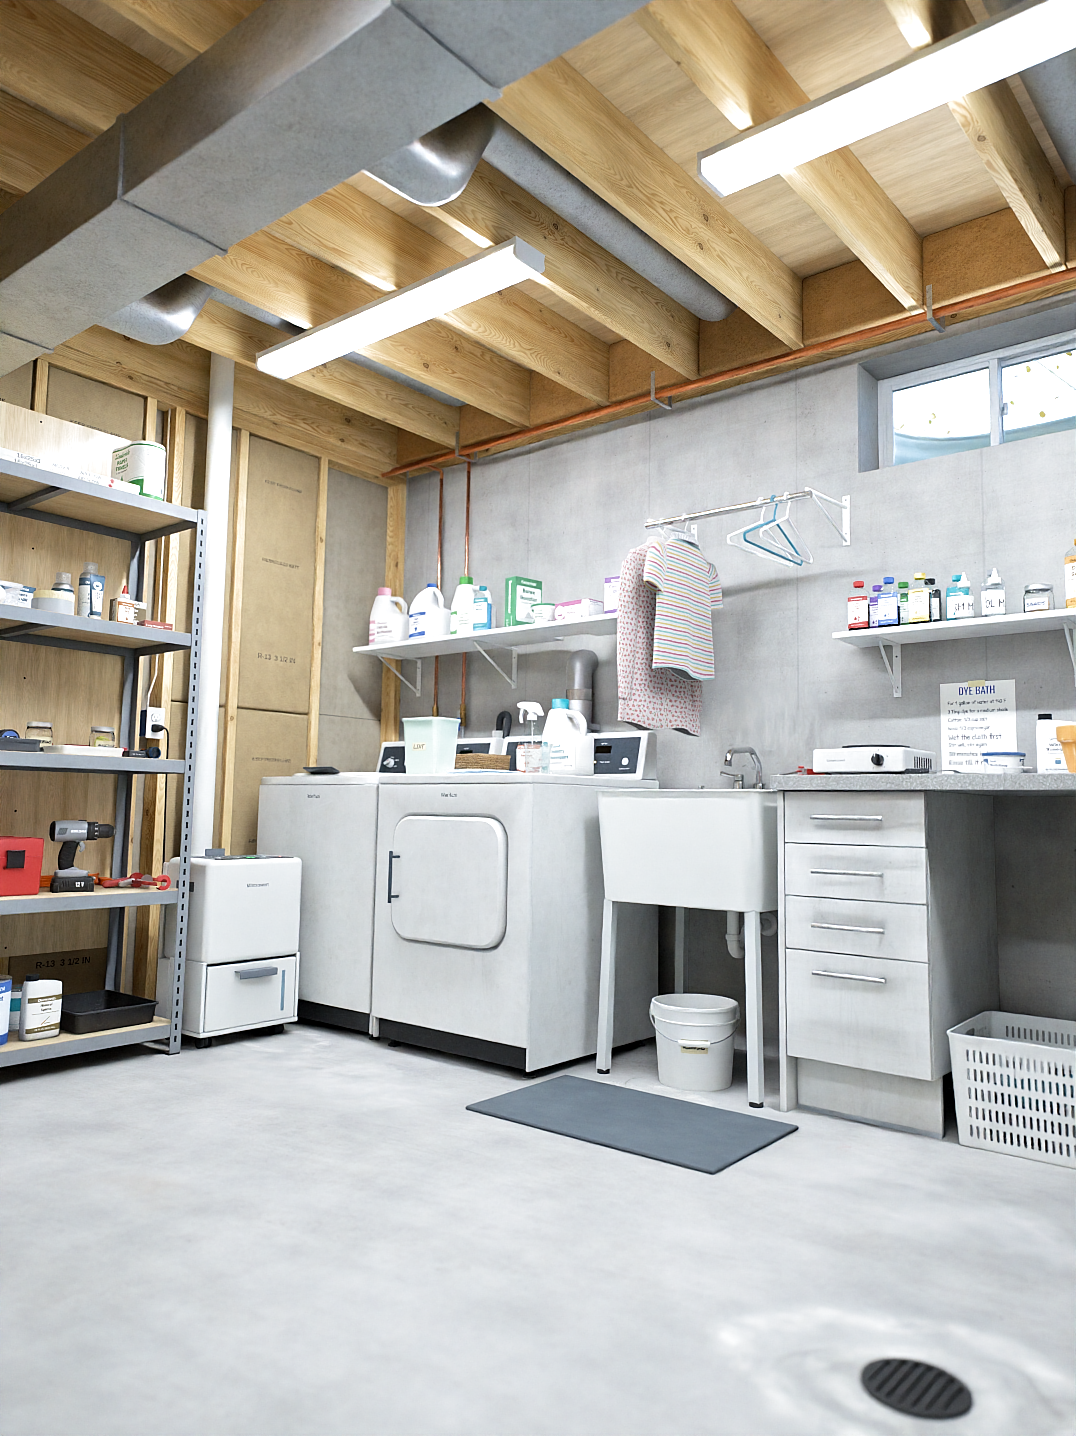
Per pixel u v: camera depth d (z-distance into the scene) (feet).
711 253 10.068
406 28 6.038
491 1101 9.210
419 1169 7.560
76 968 11.682
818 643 11.398
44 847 11.410
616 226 9.639
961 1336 5.307
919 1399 4.719
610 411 12.912
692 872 9.888
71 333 10.050
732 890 9.610
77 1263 5.966
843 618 11.238
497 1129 8.527
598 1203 6.967
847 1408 4.645
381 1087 9.747
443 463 15.501
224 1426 4.433
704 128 9.153
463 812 10.793
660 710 11.338
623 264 11.284
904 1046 8.559
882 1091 8.854
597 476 13.602
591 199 9.290
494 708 14.415
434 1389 4.726
